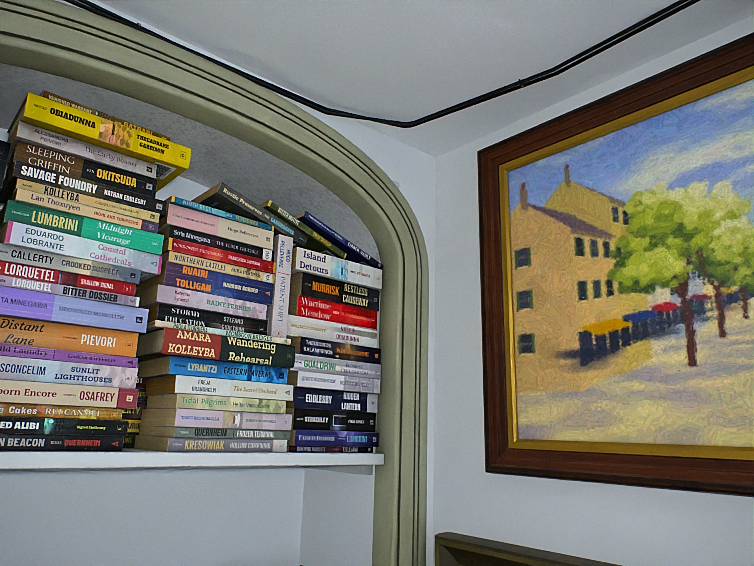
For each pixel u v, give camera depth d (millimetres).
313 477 1319
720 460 791
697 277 862
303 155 1112
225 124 1038
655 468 847
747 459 770
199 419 929
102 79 908
